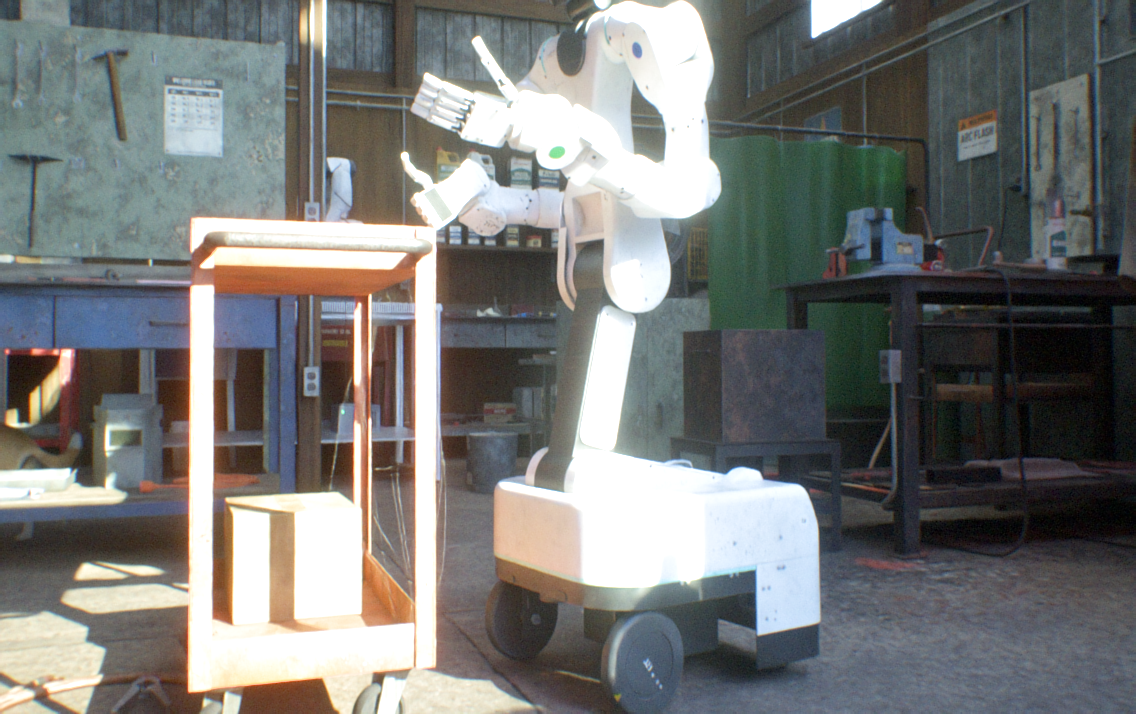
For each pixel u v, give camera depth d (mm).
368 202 7376
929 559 3490
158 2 7138
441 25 7780
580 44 2146
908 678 2191
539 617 2290
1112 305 4637
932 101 6035
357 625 2063
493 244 7535
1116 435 4811
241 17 7306
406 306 5595
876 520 4337
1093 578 3175
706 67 2027
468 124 1767
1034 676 2202
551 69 2261
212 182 4029
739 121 8204
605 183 1917
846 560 3478
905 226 6263
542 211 2419
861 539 3882
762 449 3558
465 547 3745
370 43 7601
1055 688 2121
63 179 3856
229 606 2169
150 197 3954
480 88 7827
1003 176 5498
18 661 2339
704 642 2187
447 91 1727
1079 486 3758
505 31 7944
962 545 3749
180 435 5930
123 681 2168
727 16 8425
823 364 3681
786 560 2139
